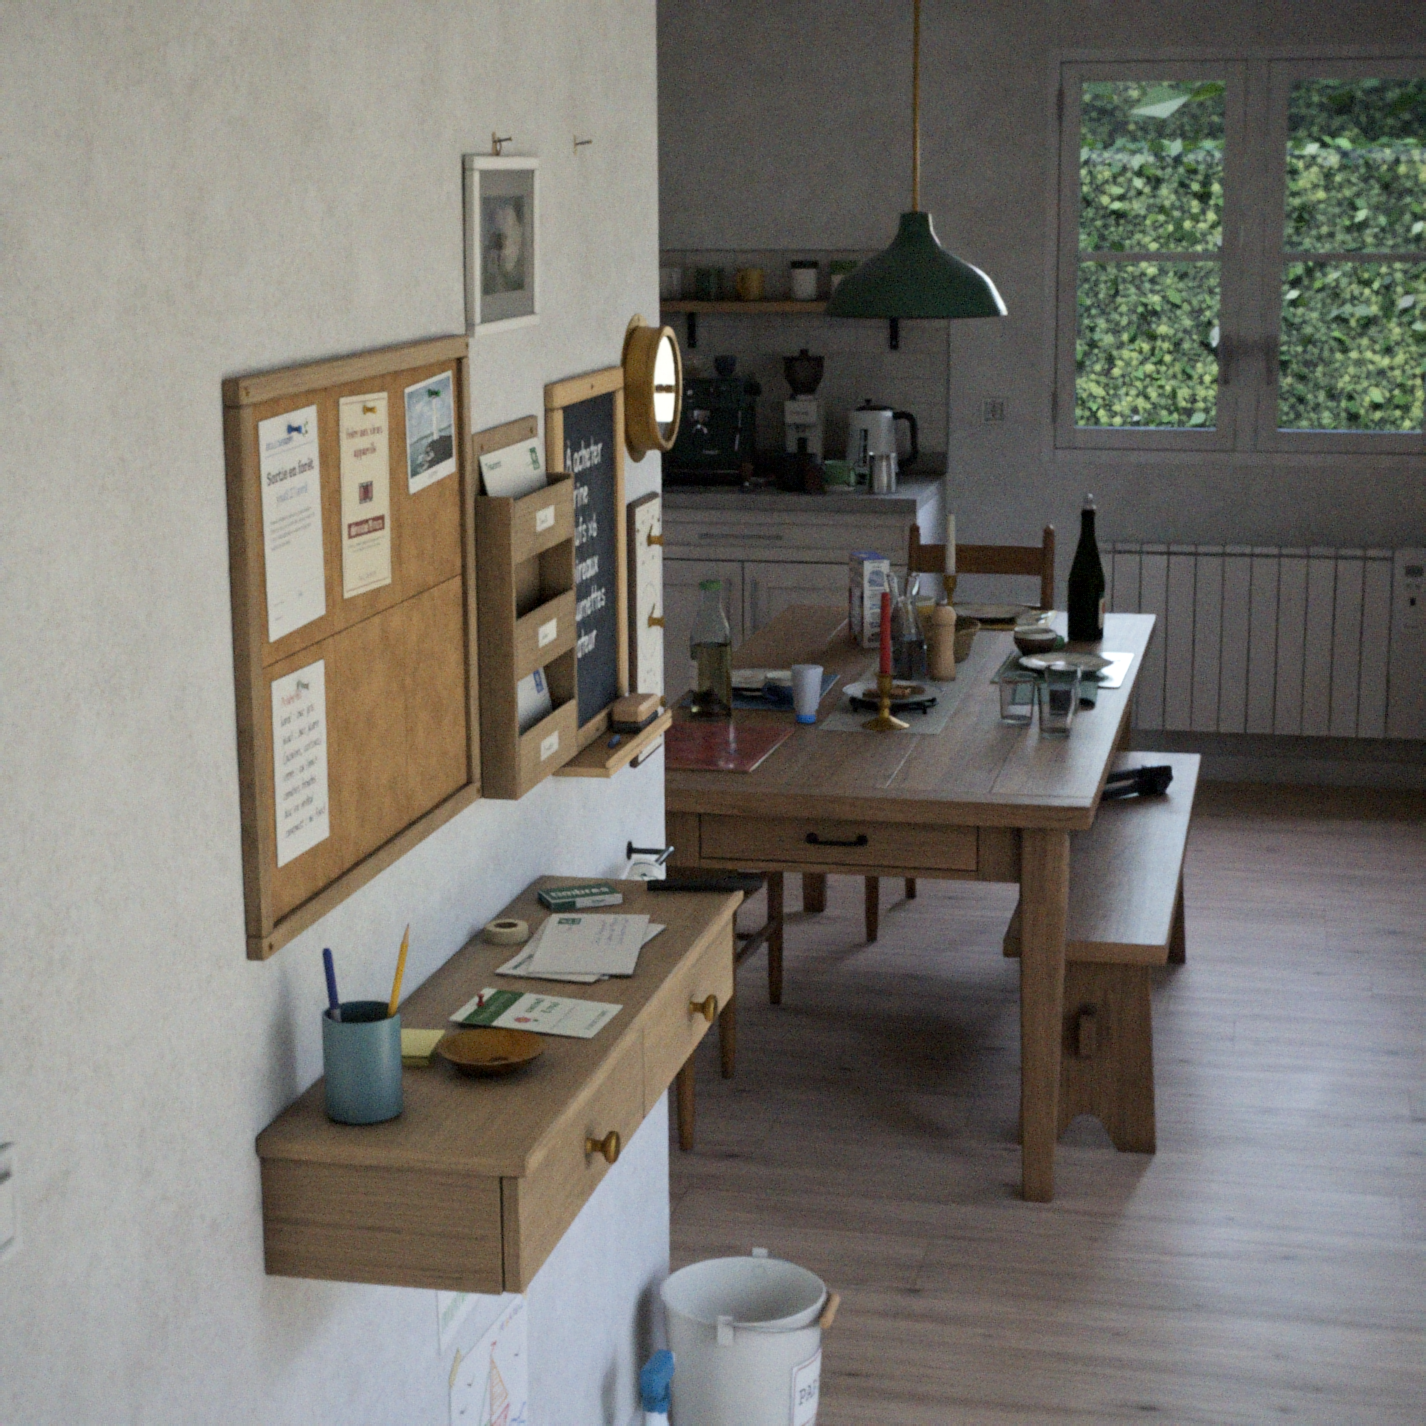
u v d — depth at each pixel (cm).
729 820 470.8
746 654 589.2
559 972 276.7
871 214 784.3
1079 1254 448.7
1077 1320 423.0
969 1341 415.7
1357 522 771.6
